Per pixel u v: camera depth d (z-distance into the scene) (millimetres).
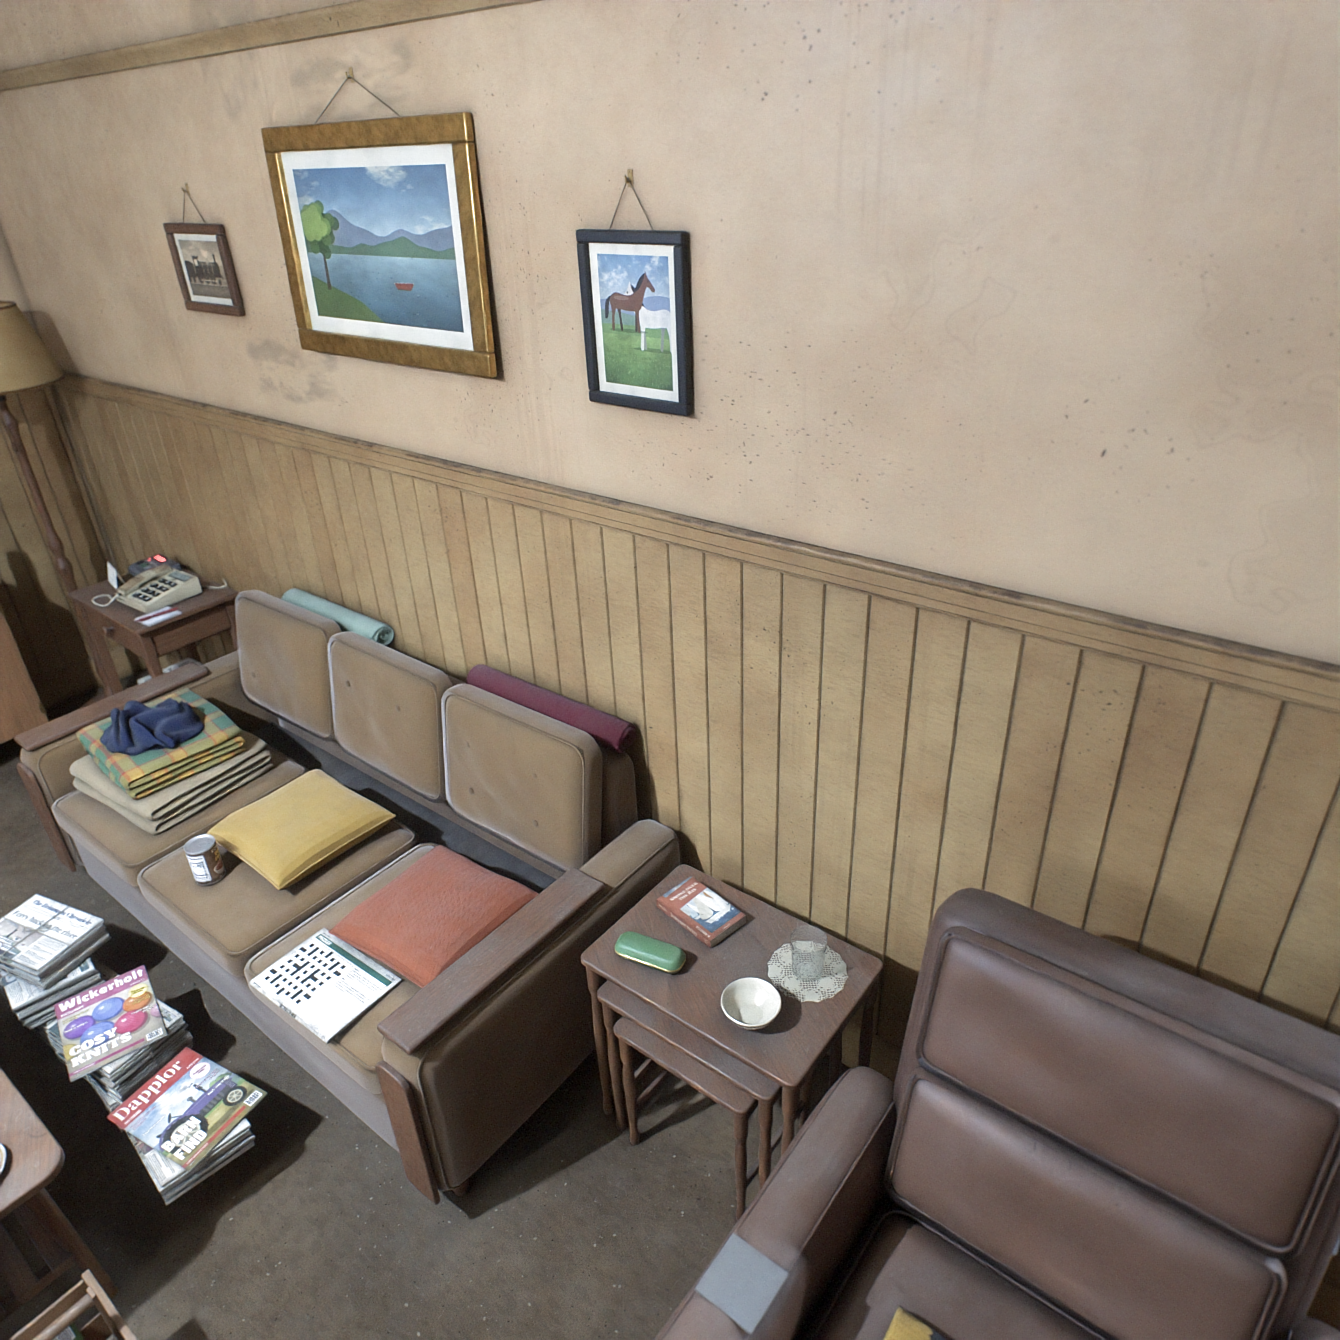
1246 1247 1259
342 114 2162
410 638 2880
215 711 2872
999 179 1369
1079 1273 1389
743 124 1576
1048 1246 1412
